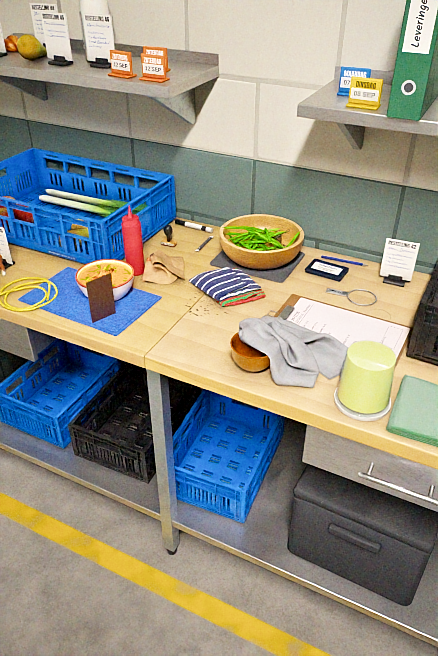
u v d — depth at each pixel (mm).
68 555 1893
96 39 1559
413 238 1630
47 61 1649
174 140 1815
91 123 1927
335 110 1259
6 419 2079
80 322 1452
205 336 1411
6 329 1601
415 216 1593
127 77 1476
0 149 2187
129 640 1672
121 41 1714
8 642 1667
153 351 1362
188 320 1466
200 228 1872
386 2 1349
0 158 2213
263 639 1674
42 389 2238
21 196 2069
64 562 1872
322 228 1743
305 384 1252
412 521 1434
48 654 1640
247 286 1534
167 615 1732
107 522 1995
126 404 2174
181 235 1851
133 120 1844
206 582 1817
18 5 1811
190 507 1809
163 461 1604
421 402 1200
